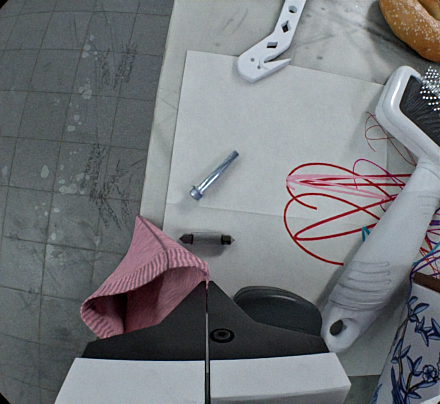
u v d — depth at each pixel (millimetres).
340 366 66
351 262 155
